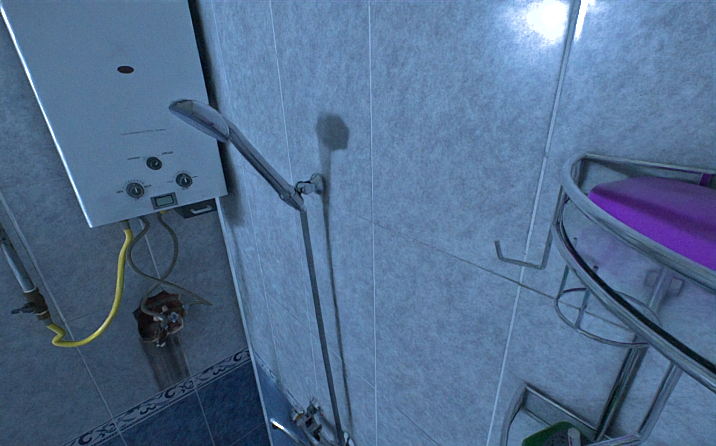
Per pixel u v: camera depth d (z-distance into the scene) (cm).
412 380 63.7
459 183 42.7
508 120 35.9
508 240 40.2
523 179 36.6
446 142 42.3
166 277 106.5
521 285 40.8
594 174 31.6
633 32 26.7
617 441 16.3
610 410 36.3
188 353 126.1
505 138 36.7
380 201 54.7
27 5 63.6
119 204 83.0
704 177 25.4
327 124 58.8
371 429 83.0
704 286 13.0
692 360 14.0
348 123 54.7
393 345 64.8
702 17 23.8
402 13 41.2
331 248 70.5
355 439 92.2
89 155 76.3
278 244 89.9
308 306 87.9
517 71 33.7
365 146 53.4
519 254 39.7
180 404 130.5
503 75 34.8
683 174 27.1
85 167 76.5
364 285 65.7
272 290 104.1
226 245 122.8
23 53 65.1
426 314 55.0
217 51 81.3
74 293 96.8
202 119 45.3
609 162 30.5
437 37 38.8
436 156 44.0
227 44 76.5
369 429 83.9
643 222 21.6
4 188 81.1
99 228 96.0
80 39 69.7
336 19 49.6
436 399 60.1
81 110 73.1
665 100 26.5
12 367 92.6
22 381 95.1
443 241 47.6
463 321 49.5
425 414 64.0
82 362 103.6
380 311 64.5
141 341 113.4
